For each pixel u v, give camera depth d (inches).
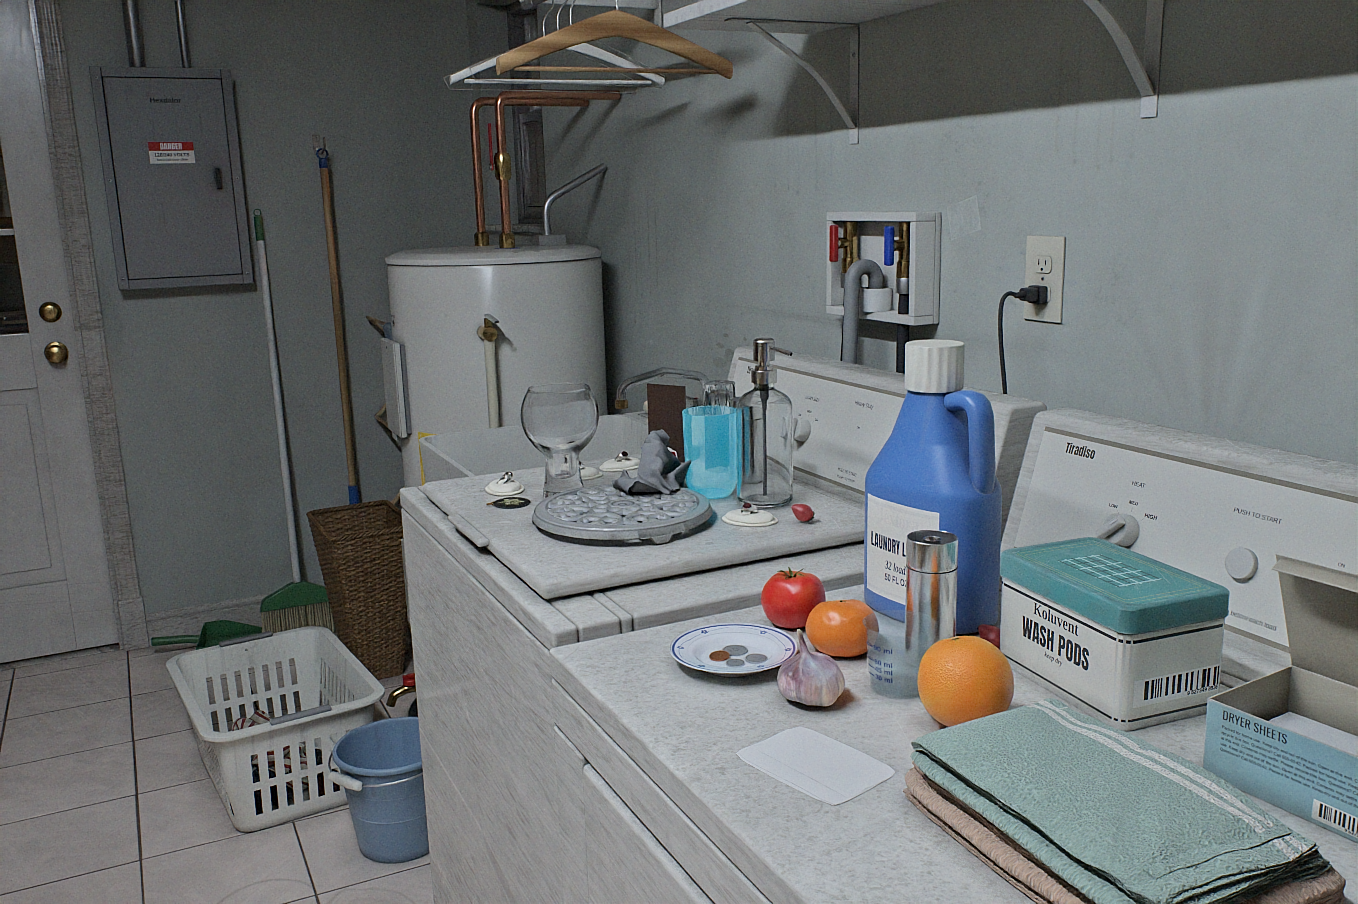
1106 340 57.92
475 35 143.50
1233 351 51.40
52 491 136.24
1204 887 24.81
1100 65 56.16
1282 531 41.37
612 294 114.27
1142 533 46.61
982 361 66.44
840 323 78.98
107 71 125.98
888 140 71.79
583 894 43.79
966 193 65.94
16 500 134.52
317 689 118.28
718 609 49.08
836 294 76.36
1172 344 54.33
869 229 73.90
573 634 46.20
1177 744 35.13
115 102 126.66
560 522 54.27
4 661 136.91
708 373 97.65
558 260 100.99
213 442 141.51
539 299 100.60
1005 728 31.33
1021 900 27.67
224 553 144.54
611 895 40.40
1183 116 52.26
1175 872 25.14
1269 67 48.19
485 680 56.30
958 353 43.60
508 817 55.52
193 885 91.60
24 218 129.42
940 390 43.63
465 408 101.51
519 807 53.50
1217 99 50.59
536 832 51.43
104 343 133.49
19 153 128.05
